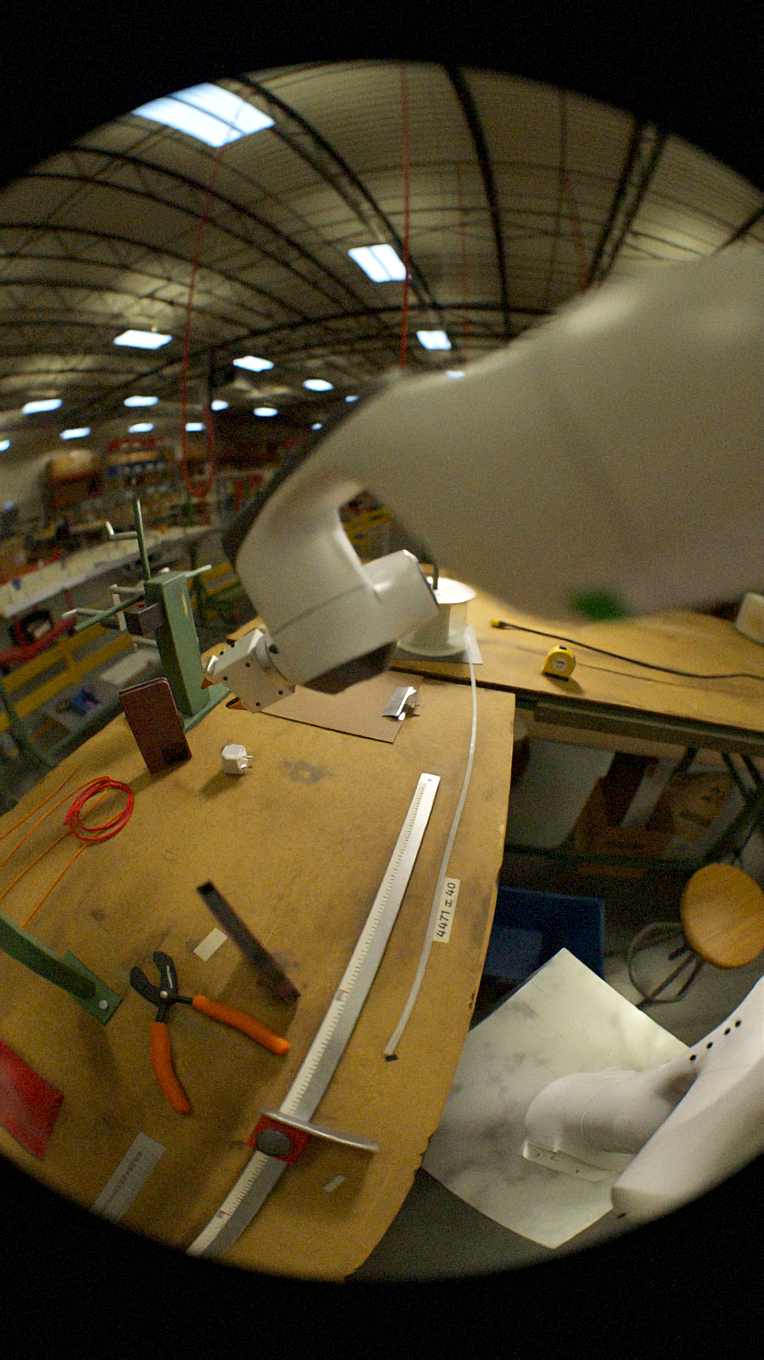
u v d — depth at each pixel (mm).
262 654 411
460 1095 265
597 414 64
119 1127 91
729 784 959
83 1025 184
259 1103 167
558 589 104
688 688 780
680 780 1161
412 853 429
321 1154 124
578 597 102
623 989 772
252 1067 201
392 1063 218
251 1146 112
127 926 310
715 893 587
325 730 655
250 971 295
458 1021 255
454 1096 264
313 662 281
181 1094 150
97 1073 140
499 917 1052
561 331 64
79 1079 122
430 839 460
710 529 61
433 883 403
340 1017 253
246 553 272
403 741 633
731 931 481
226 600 3201
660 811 1167
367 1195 81
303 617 273
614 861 1090
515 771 1720
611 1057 267
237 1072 193
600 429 65
